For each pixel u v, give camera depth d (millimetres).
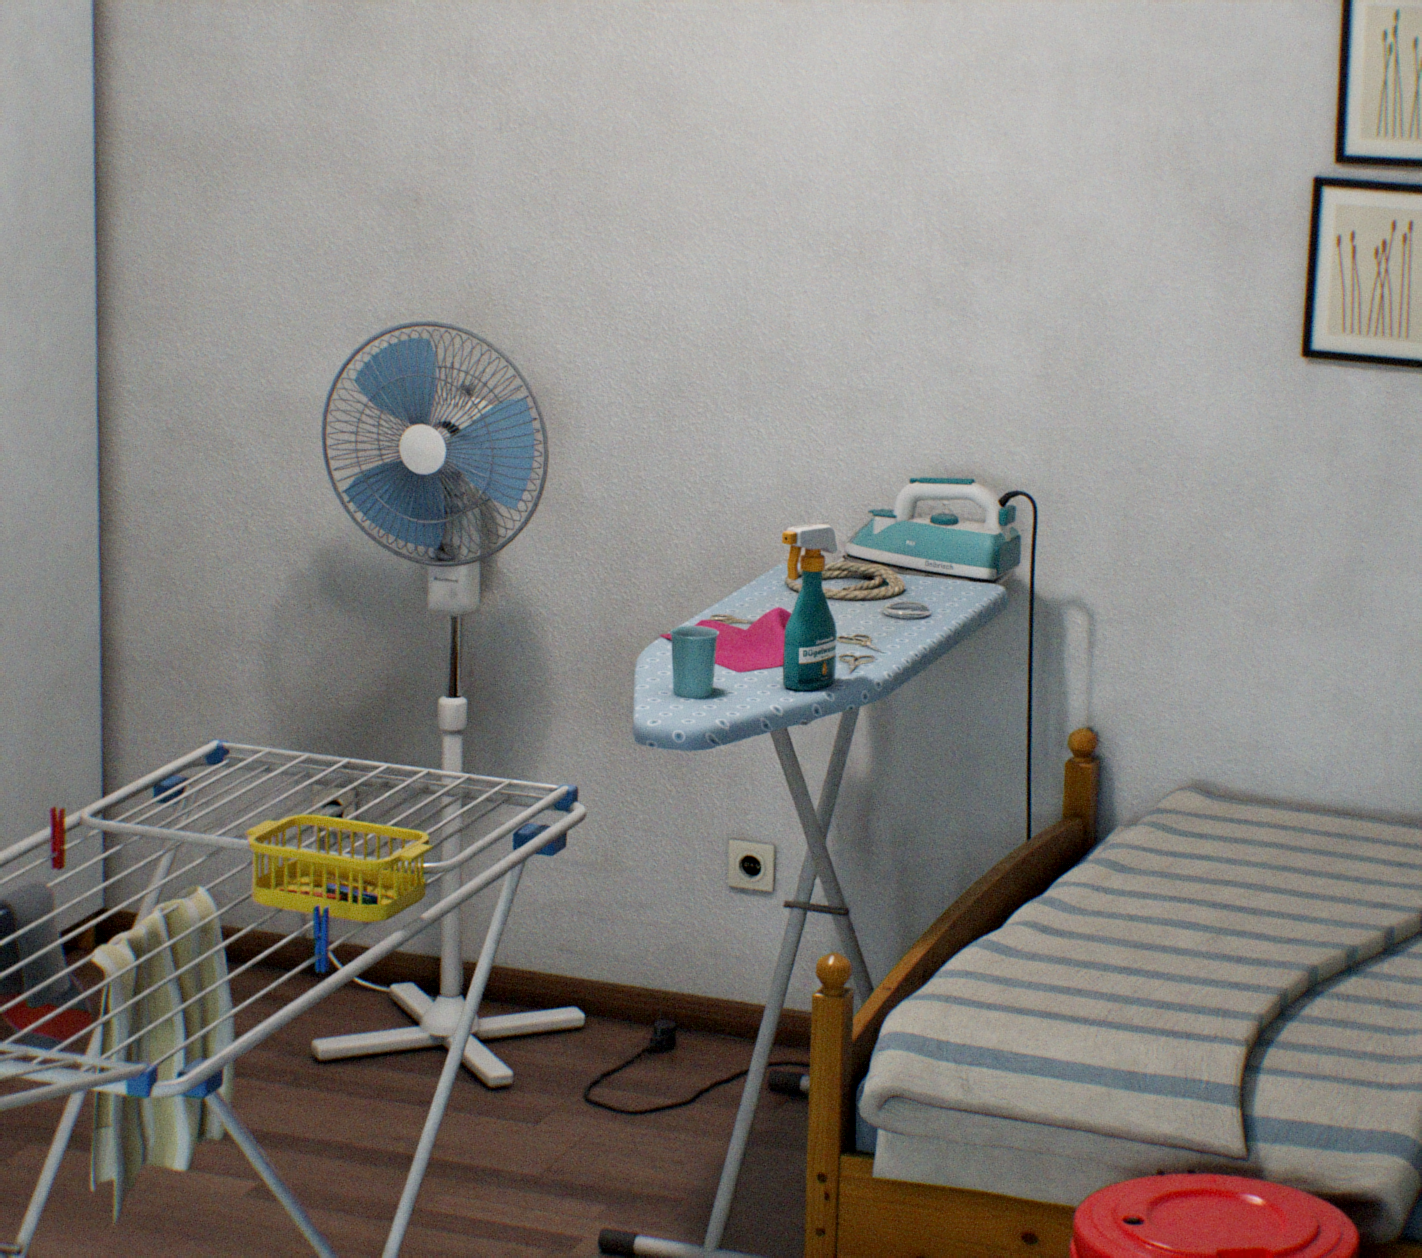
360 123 6546
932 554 6153
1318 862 5857
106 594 6906
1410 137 5942
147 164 6700
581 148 6419
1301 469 6115
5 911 4357
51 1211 5851
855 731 6467
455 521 6350
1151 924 5550
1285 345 6082
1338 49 5958
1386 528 6088
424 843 4395
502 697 6679
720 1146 6169
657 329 6439
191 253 6707
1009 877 5900
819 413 6372
